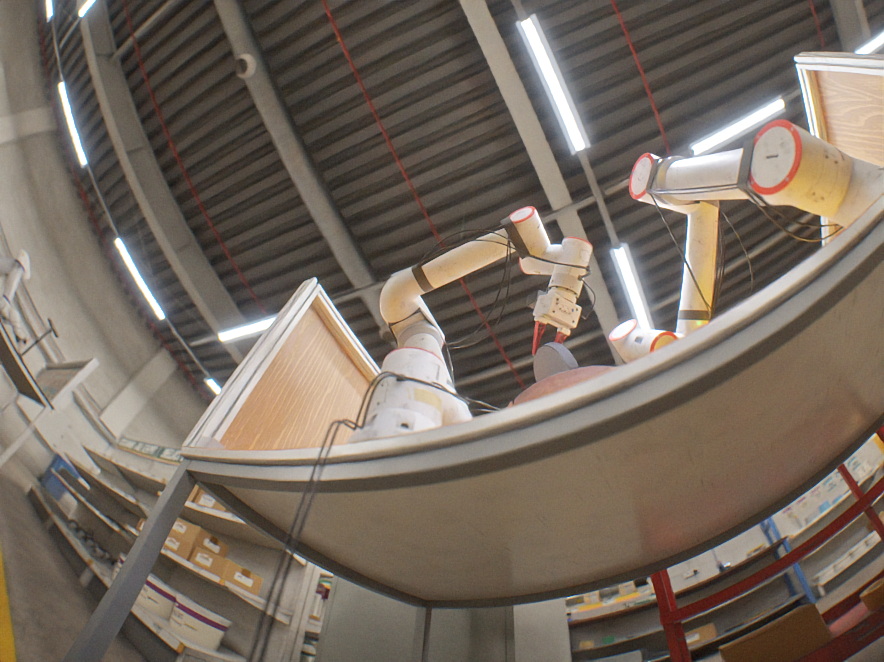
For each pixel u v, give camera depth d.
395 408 0.464
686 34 5.019
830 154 0.433
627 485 0.378
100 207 5.621
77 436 2.522
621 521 0.405
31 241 3.827
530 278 5.708
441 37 5.188
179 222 5.559
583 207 5.626
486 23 4.421
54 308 3.822
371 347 6.041
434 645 0.362
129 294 6.005
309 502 0.254
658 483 0.381
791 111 5.203
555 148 5.333
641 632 0.858
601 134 5.423
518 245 0.959
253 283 5.889
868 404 0.393
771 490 0.428
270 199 5.505
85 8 3.650
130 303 6.003
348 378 1.020
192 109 5.375
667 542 0.446
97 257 5.603
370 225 5.560
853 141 0.824
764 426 0.366
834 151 0.441
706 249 0.812
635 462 0.366
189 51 5.075
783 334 0.293
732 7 5.046
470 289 5.747
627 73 5.260
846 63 0.729
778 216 5.611
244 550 0.859
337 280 5.747
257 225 5.619
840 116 0.856
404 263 5.789
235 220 5.583
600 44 5.087
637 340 0.758
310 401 0.820
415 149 5.445
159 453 1.637
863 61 0.660
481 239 0.900
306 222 5.647
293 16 5.124
